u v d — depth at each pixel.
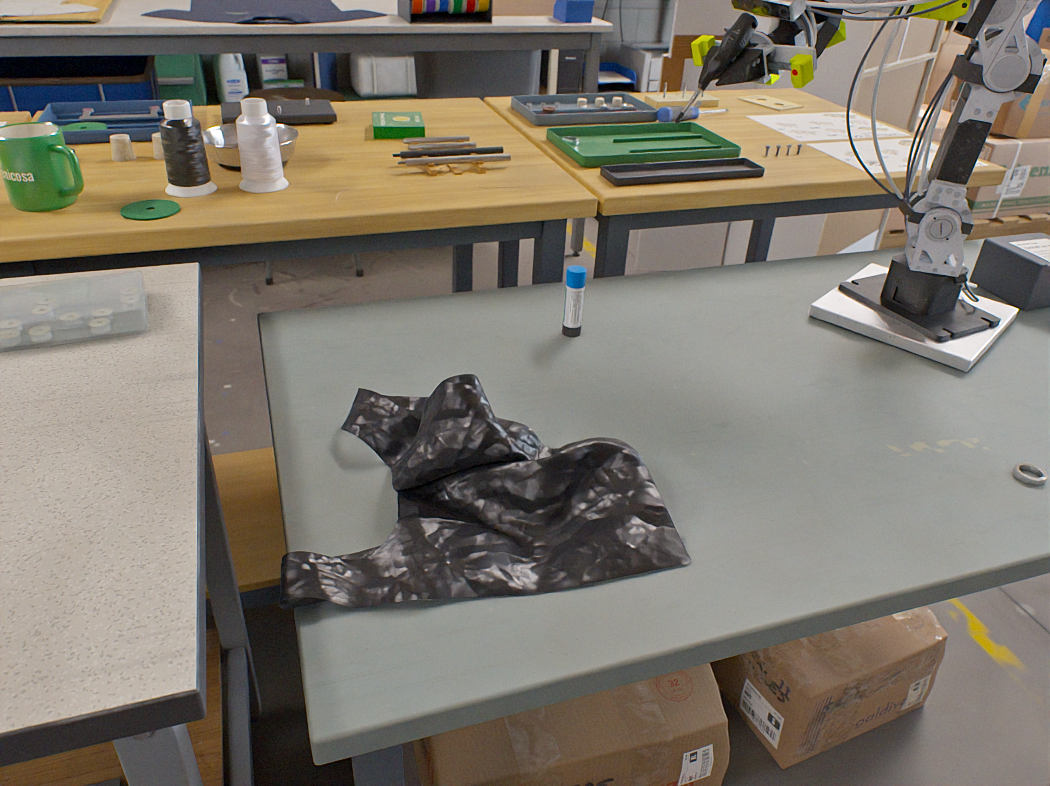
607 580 0.706
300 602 0.668
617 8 5.300
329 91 2.915
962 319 1.110
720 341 1.089
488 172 1.282
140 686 0.502
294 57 4.840
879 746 1.458
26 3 2.507
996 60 0.951
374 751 0.654
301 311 1.110
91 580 0.574
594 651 0.640
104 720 0.490
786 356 1.062
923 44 2.605
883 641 1.409
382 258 3.207
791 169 1.368
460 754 1.083
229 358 2.506
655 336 1.093
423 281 3.042
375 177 1.236
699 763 1.169
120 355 0.837
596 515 0.739
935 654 1.443
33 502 0.641
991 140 3.385
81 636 0.533
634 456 0.776
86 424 0.732
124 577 0.578
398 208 1.126
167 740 0.573
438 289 2.989
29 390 0.775
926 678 1.472
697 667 1.222
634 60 5.059
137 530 0.619
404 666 0.620
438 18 2.750
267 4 2.849
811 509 0.800
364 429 0.832
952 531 0.781
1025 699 1.558
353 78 4.726
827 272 1.305
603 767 1.105
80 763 1.133
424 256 3.242
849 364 1.051
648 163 1.315
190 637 0.536
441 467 0.757
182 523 0.628
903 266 1.119
